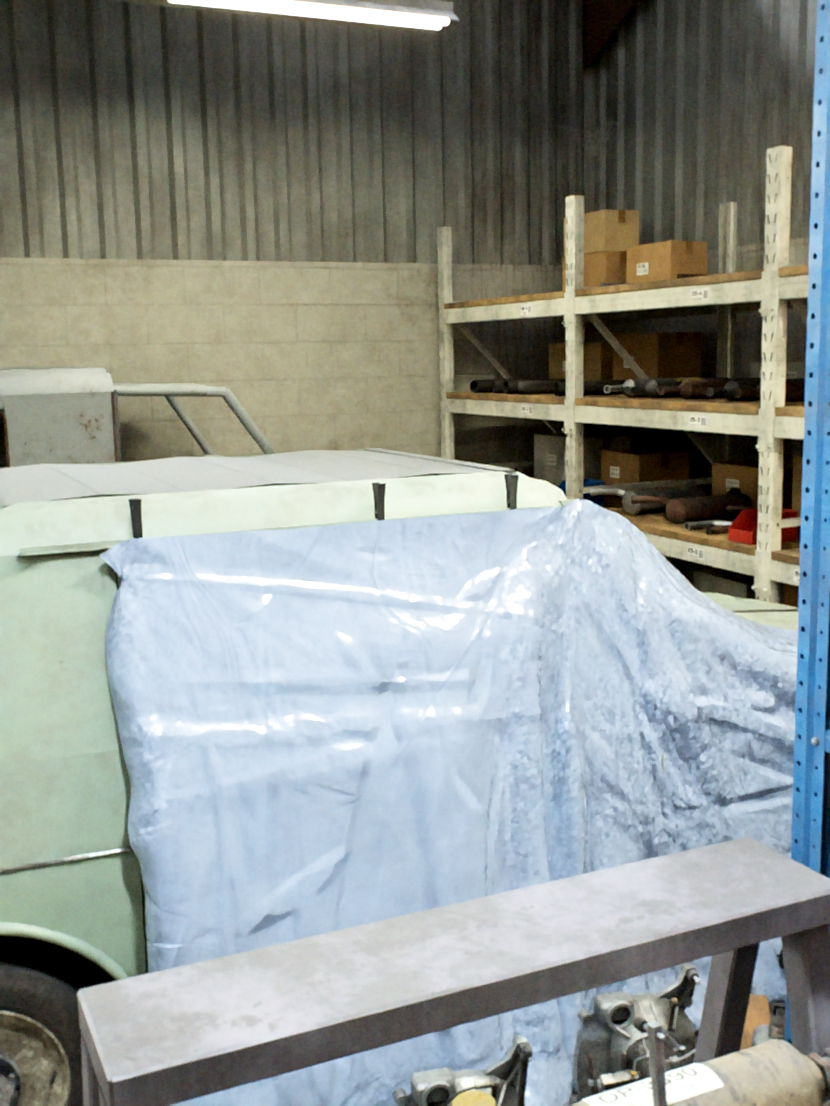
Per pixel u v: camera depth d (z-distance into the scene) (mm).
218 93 6746
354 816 2709
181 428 6889
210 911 2562
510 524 2981
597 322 6035
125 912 2636
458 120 7366
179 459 3630
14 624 2529
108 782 2598
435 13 5313
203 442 6737
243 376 6999
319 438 7247
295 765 2648
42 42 6332
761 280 4717
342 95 7017
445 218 7426
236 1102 2566
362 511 2854
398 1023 1365
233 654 2646
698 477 7086
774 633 3633
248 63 6765
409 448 7504
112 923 2628
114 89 6514
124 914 2636
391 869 2742
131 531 2633
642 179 7384
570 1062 3022
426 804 2774
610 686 3115
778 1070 1420
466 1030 2799
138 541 2595
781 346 4699
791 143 6167
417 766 2767
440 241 7220
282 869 2636
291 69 6901
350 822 2702
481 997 1407
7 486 2988
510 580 2957
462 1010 1399
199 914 2547
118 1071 1242
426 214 7370
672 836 3245
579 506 3075
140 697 2550
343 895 2699
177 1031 1314
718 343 6432
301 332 7109
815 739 2154
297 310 7081
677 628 3187
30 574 2542
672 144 7043
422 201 7347
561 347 7260
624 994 2799
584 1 7585
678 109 6981
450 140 7369
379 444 7416
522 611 2932
